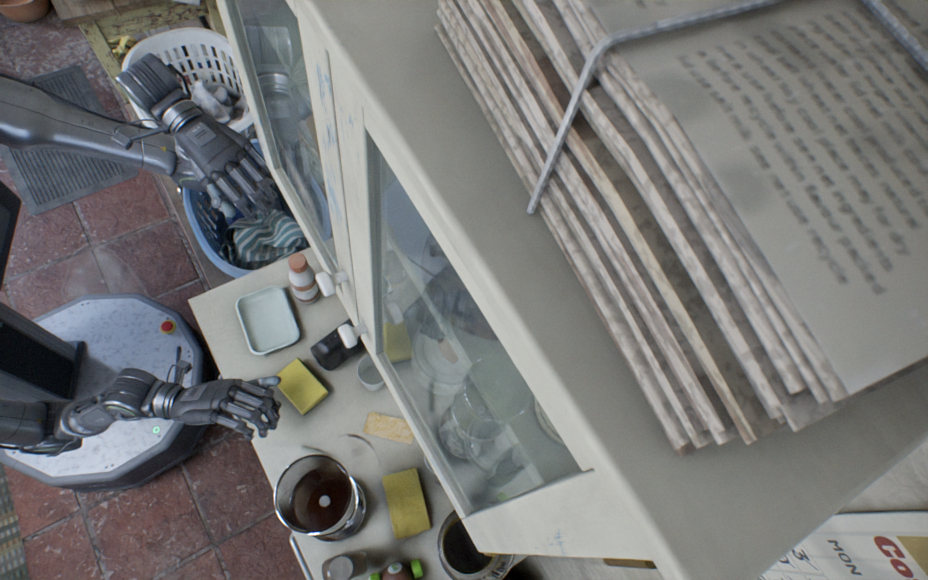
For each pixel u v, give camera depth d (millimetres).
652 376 197
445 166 240
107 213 2193
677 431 191
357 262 524
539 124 209
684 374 176
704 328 160
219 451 1899
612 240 189
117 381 1006
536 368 216
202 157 923
